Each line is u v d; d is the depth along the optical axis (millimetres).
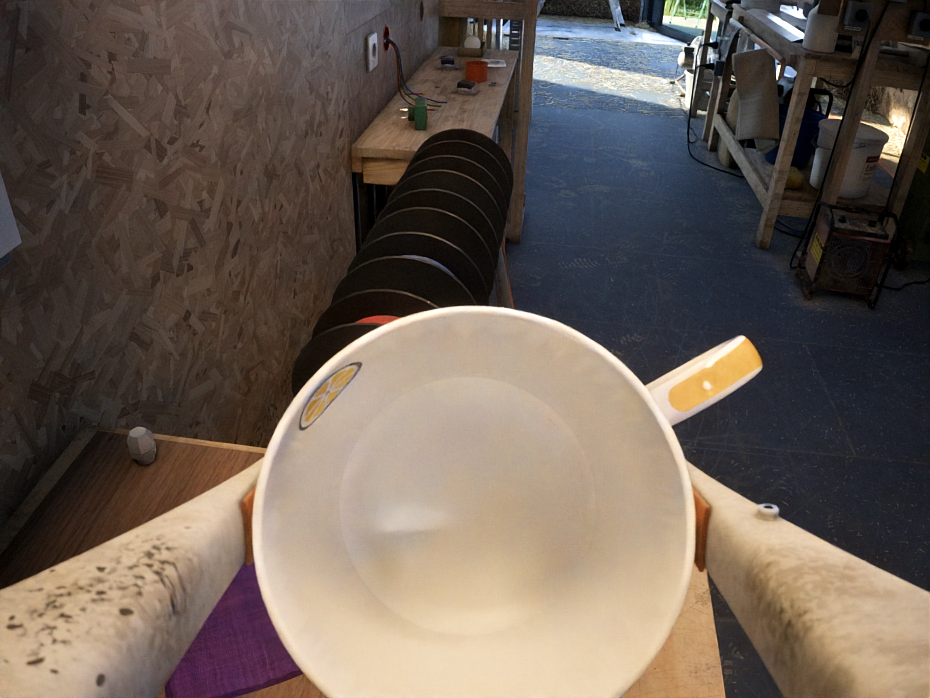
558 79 5503
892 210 2846
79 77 617
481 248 1042
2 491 573
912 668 70
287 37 1111
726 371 136
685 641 497
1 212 449
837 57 2540
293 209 1239
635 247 2998
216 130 910
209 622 491
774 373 2259
